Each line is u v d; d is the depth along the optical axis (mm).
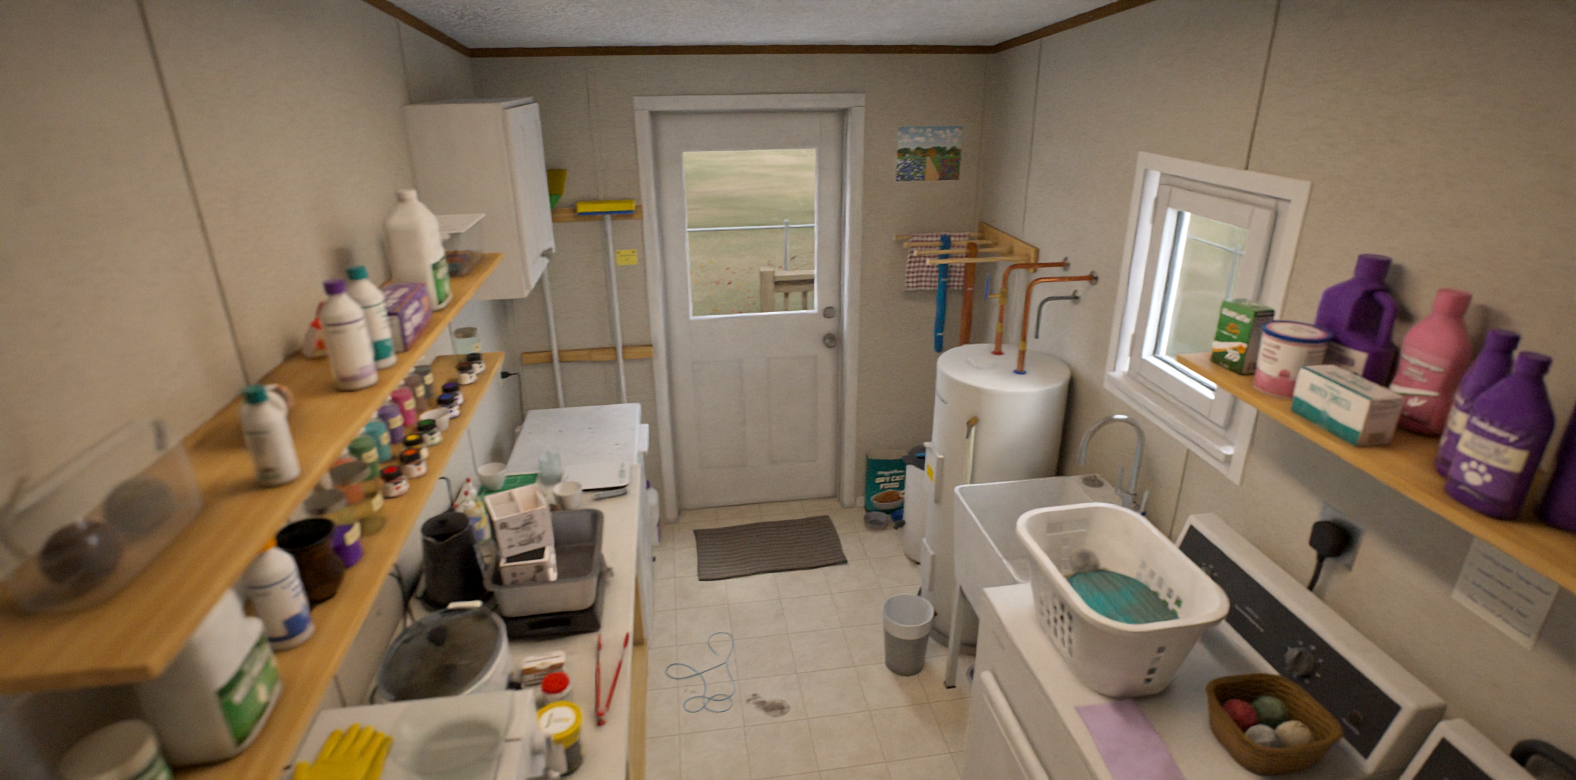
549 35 2791
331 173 1717
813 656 3041
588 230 3341
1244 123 1894
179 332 1154
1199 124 2058
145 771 837
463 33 2667
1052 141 2865
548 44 2973
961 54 3303
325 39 1720
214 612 946
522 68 3061
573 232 3334
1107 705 1612
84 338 965
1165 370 2293
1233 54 1912
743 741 2654
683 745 2639
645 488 3322
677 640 3131
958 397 2724
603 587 1985
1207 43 2002
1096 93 2546
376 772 1168
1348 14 1577
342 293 1271
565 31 2716
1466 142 1358
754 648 3086
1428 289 1450
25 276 879
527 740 1275
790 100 3257
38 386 889
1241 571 1813
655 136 3328
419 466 1665
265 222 1422
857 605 3330
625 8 2342
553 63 3072
